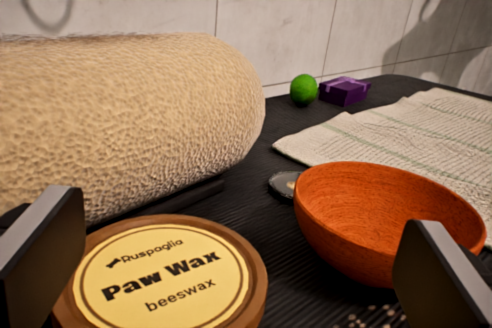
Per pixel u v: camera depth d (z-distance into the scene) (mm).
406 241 114
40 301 95
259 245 321
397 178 338
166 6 597
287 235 336
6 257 84
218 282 194
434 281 98
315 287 286
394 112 638
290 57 815
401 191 337
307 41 832
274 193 385
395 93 757
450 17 1208
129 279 191
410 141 522
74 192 108
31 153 223
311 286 286
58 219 99
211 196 378
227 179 409
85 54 267
